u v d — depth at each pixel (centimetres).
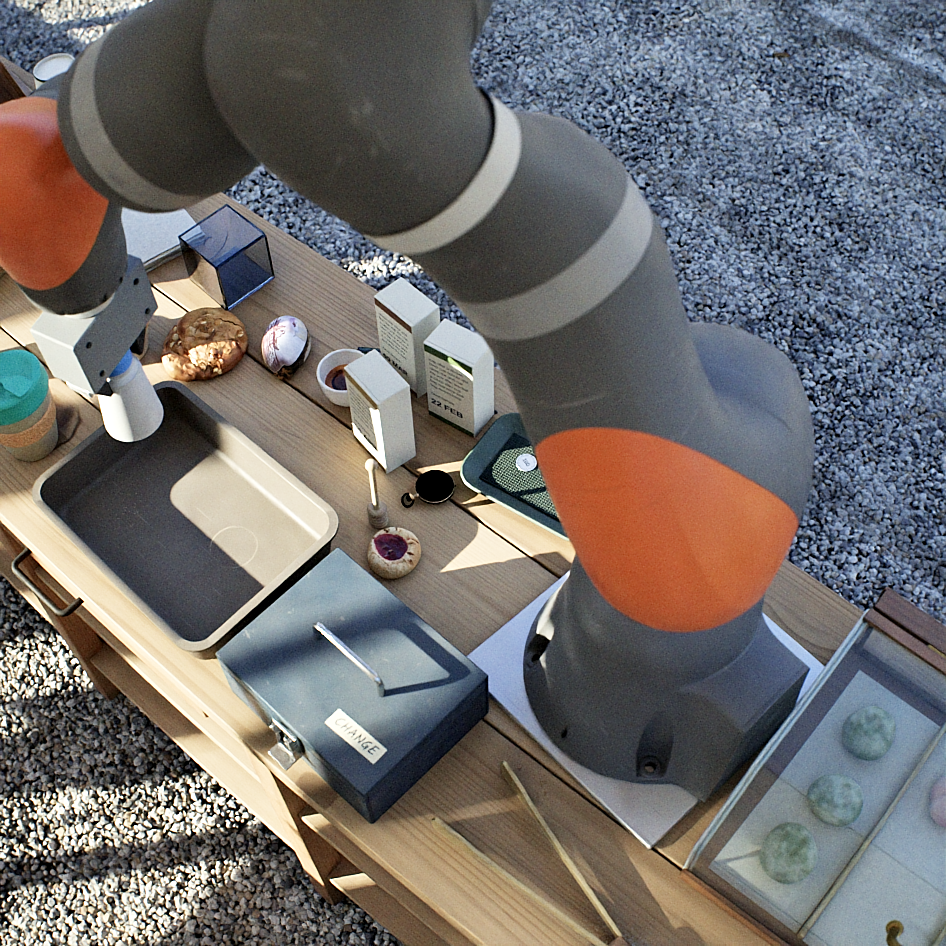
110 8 329.0
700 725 106.5
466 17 63.4
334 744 109.3
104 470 135.3
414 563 128.1
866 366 252.9
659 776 113.6
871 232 274.4
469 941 145.7
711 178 283.5
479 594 127.0
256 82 59.4
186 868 197.3
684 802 113.3
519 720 118.3
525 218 68.5
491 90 301.7
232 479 134.9
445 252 69.5
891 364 252.9
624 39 313.2
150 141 73.7
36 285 96.7
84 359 106.3
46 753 208.3
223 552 129.8
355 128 60.3
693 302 262.4
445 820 113.8
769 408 84.0
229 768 189.9
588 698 109.9
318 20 57.7
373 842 112.7
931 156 288.1
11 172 85.2
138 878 195.9
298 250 154.2
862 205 278.8
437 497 132.0
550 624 116.5
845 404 246.9
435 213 66.0
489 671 121.2
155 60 72.0
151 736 210.2
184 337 143.4
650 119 297.6
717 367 84.9
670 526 79.4
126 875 195.9
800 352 255.2
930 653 104.3
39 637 221.0
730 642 102.1
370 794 107.8
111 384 116.6
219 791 204.1
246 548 130.1
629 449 77.7
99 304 102.3
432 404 137.5
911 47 313.8
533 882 110.4
